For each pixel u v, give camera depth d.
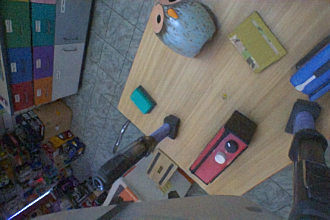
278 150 0.520
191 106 0.624
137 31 1.726
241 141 0.445
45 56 1.789
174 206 0.072
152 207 0.073
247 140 0.443
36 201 3.793
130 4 1.663
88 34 2.085
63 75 2.118
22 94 1.867
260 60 0.452
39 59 1.760
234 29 0.459
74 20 1.776
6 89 1.702
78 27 1.860
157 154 1.522
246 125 0.494
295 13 0.397
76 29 1.857
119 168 0.445
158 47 0.611
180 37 0.429
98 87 2.342
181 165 0.749
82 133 2.998
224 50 0.503
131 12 1.687
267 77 0.470
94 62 2.213
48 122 2.633
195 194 2.087
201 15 0.417
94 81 2.343
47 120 2.614
